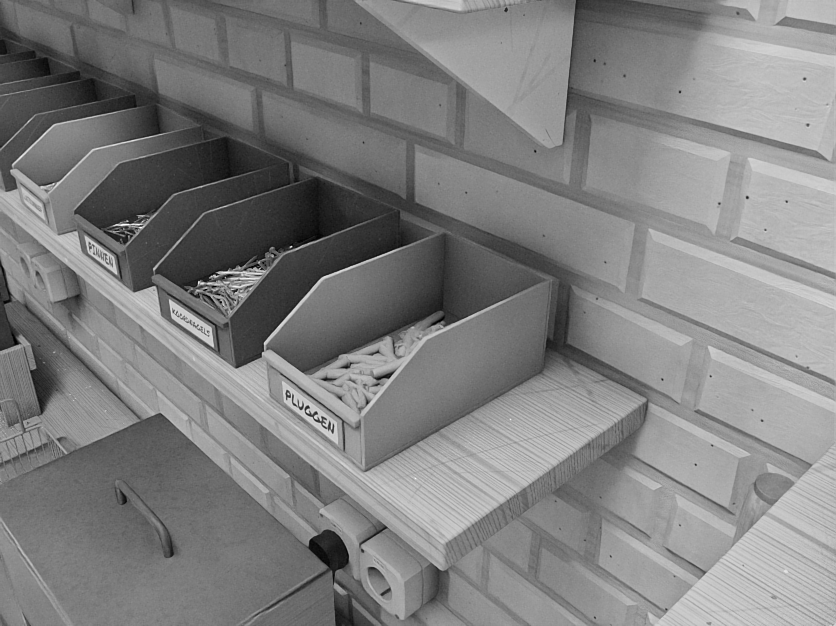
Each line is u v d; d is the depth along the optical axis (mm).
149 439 964
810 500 396
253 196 682
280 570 795
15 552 826
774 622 334
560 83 527
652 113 499
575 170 558
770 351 491
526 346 569
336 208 715
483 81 477
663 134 498
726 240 491
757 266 482
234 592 771
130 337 1342
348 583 1042
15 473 1264
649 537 623
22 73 1090
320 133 755
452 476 499
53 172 865
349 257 638
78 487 892
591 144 538
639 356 567
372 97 683
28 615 928
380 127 694
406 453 517
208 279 667
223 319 581
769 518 385
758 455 526
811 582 352
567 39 516
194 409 1227
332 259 625
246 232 687
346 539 882
